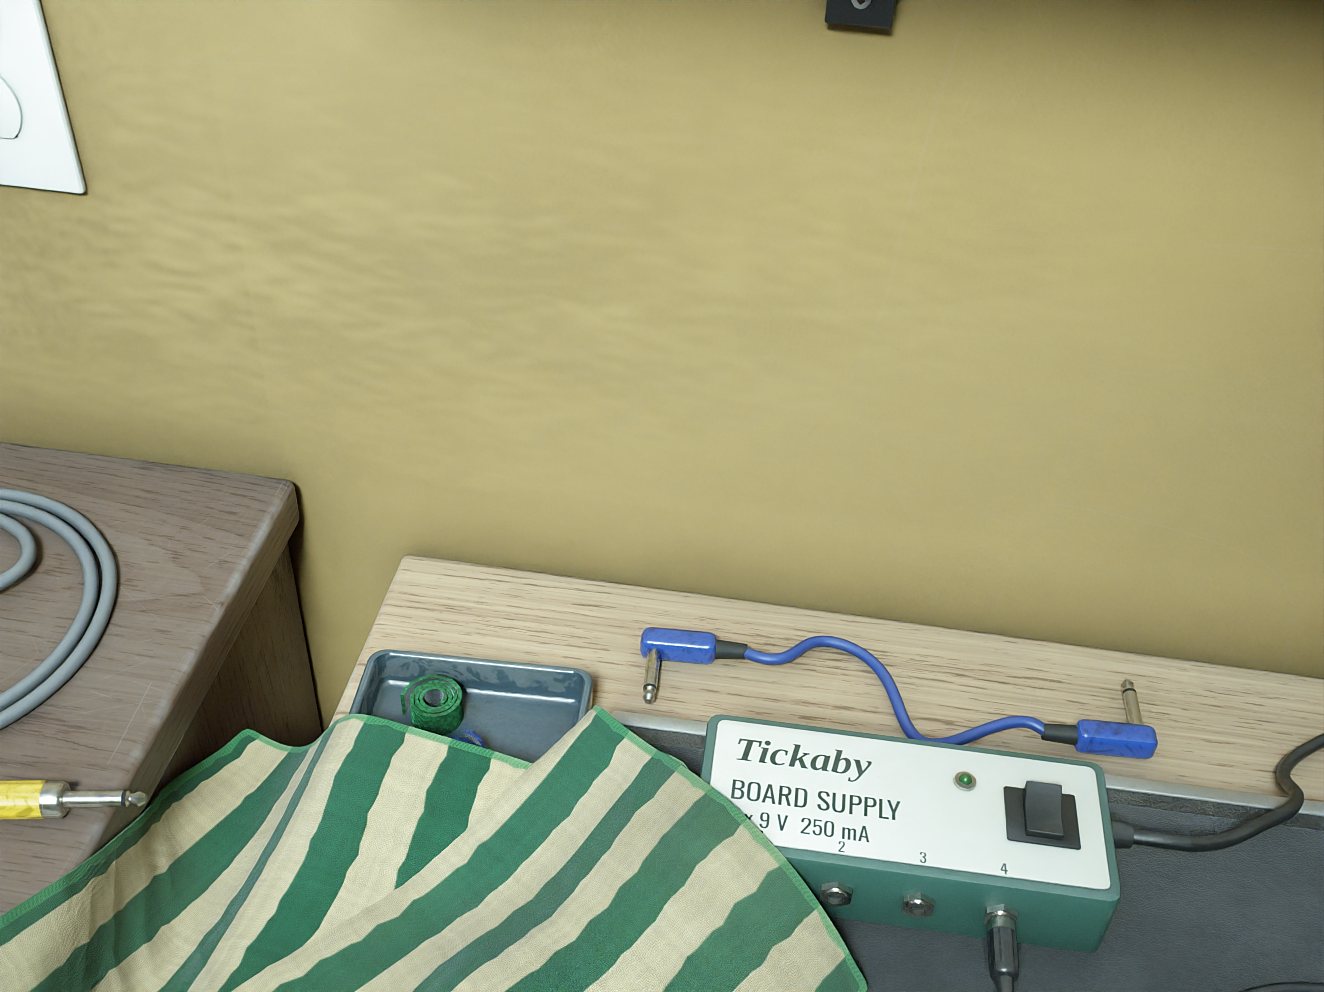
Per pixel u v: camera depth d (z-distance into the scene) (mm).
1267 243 530
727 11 504
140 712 558
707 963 464
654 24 511
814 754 518
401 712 611
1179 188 521
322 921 533
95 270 620
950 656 657
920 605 675
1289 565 626
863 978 480
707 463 638
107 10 539
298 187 577
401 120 551
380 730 573
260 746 633
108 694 565
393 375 633
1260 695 647
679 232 564
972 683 644
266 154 570
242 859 581
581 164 551
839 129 526
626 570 689
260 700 694
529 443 647
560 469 654
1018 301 561
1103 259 544
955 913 491
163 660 580
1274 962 501
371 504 686
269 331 627
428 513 685
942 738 610
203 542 636
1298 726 633
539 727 608
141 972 532
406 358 626
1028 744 618
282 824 570
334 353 630
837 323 581
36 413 681
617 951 477
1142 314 557
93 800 515
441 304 604
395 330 617
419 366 627
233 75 549
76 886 501
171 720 567
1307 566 625
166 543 635
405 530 694
